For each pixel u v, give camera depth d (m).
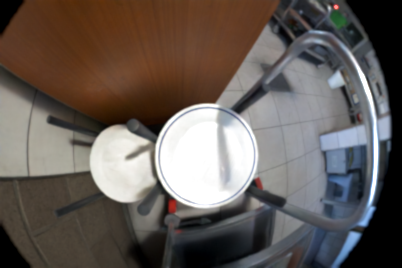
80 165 0.353
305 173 0.725
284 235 0.602
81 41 0.119
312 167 0.736
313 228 0.165
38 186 0.141
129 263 0.380
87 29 0.104
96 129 0.505
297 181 0.712
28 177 0.115
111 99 0.340
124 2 0.086
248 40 0.175
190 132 0.319
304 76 0.946
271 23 1.153
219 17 0.131
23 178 0.097
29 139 0.141
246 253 0.380
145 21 0.128
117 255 0.337
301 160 0.748
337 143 0.547
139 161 0.386
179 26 0.148
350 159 0.439
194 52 0.212
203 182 0.295
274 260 0.156
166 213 0.660
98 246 0.265
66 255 0.106
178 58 0.226
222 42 0.186
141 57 0.205
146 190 0.357
